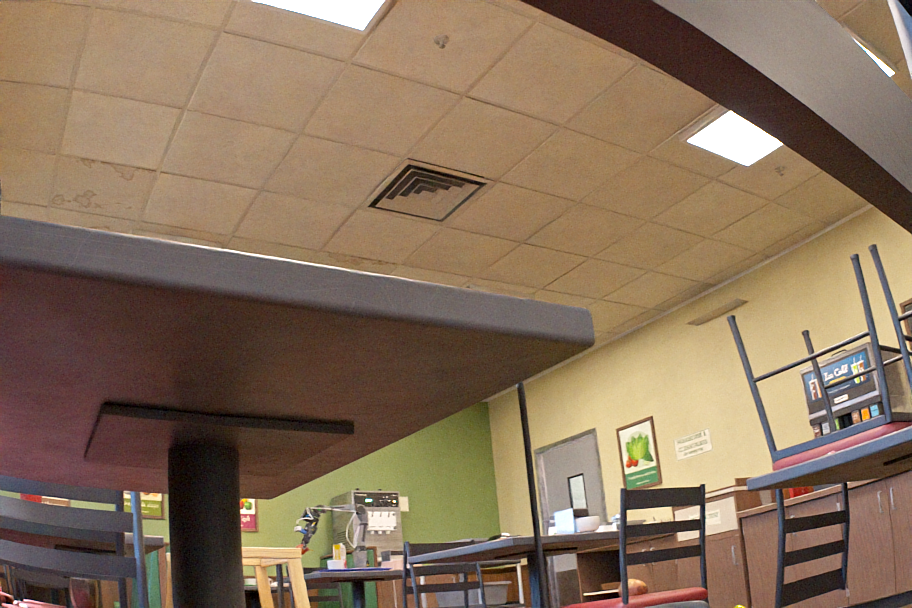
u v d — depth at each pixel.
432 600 6.939
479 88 3.634
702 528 2.521
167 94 3.375
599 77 3.619
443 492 8.267
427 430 8.448
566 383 7.857
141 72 3.190
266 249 4.984
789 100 0.096
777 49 0.099
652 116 3.959
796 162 4.489
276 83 3.428
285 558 2.278
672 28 0.082
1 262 0.356
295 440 0.731
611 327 7.047
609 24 0.081
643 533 2.386
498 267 5.597
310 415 0.685
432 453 8.375
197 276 0.420
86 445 0.749
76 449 0.766
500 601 5.354
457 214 4.816
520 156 4.240
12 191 3.881
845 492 2.068
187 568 0.674
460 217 4.841
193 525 0.690
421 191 4.604
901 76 3.617
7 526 1.393
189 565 0.675
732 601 4.849
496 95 3.698
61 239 0.380
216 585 0.674
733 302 6.007
